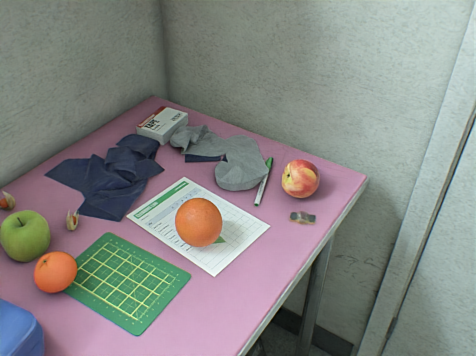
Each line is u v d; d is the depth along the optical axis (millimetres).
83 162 961
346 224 1135
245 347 657
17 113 879
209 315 691
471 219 939
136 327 672
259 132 1135
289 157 989
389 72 871
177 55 1152
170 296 713
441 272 1052
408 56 835
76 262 718
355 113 959
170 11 1090
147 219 841
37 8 831
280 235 817
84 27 934
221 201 879
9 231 729
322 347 1453
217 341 659
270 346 1472
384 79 884
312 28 912
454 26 765
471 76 779
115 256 773
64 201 878
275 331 1513
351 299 1270
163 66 1185
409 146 929
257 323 682
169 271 750
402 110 897
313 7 887
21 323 591
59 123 973
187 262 768
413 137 914
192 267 760
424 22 789
